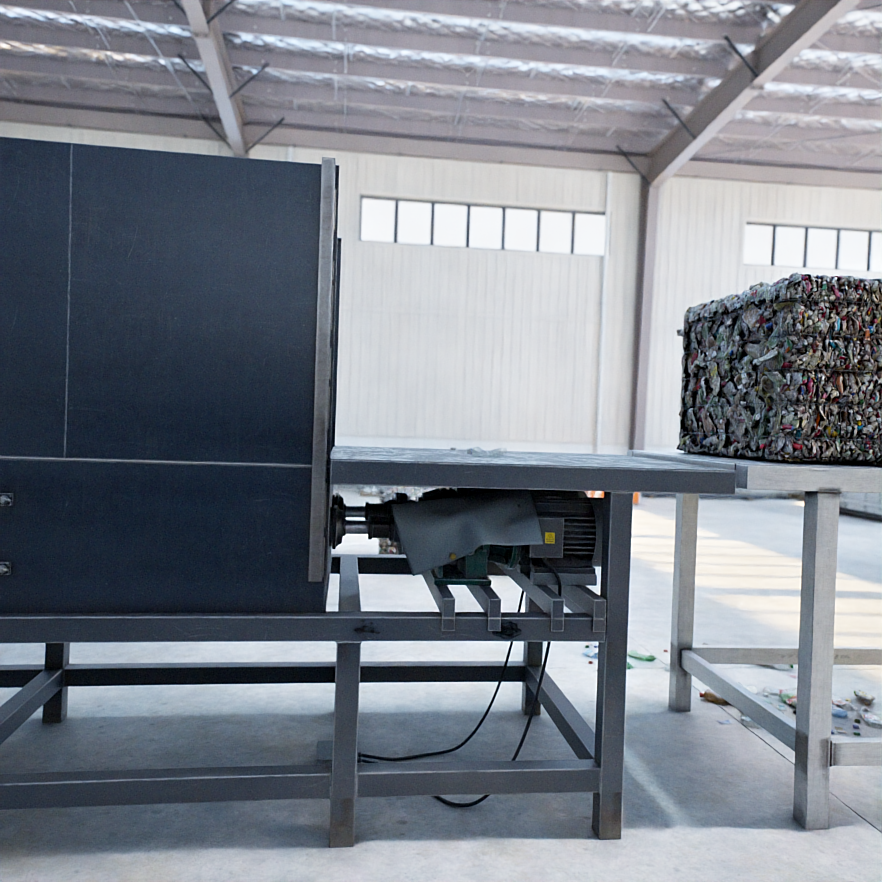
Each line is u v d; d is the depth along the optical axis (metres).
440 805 3.389
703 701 4.806
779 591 8.223
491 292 18.995
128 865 2.884
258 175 2.993
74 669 4.148
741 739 4.246
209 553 3.003
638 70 15.029
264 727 4.158
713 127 15.792
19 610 2.923
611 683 3.152
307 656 5.396
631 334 19.456
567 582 3.380
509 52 14.711
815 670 3.313
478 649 5.702
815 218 19.976
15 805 2.884
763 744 4.193
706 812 3.427
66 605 2.943
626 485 3.140
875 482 3.326
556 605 3.103
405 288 18.735
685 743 4.157
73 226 2.915
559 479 3.105
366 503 3.963
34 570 2.926
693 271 19.615
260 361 3.009
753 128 17.877
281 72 16.082
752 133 17.877
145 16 13.901
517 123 18.130
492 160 18.705
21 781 2.900
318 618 3.000
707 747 4.119
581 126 18.153
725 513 15.753
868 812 3.503
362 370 18.653
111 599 2.962
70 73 16.050
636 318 19.421
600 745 3.170
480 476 3.065
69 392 2.927
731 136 17.893
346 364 18.603
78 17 14.411
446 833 3.165
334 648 5.602
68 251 2.915
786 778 3.798
